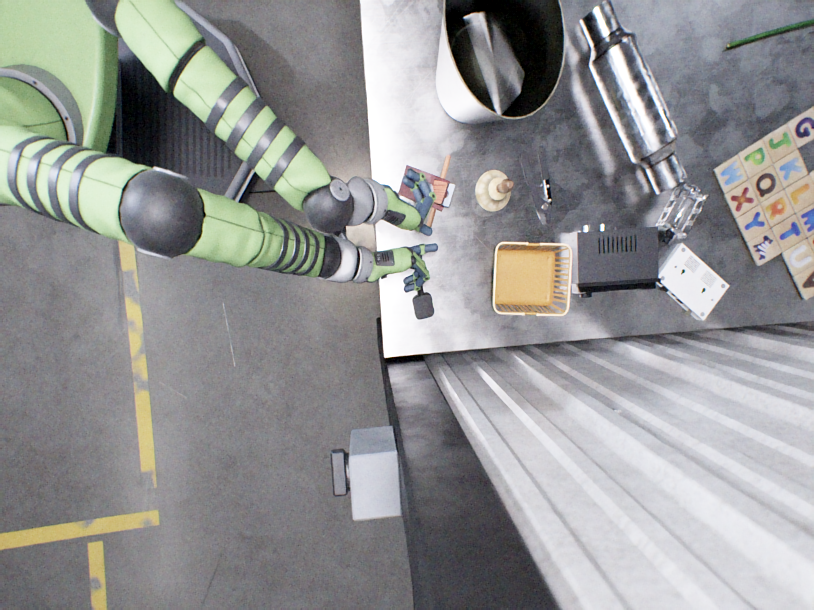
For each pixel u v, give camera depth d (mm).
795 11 1348
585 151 1346
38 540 2248
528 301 1362
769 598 479
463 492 633
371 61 1304
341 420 2278
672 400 987
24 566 2253
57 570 2261
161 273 2196
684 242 1375
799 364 1169
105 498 2250
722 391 1002
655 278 1324
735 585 495
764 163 1362
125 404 2227
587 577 496
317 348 2251
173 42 803
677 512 614
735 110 1358
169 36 804
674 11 1333
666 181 1286
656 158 1276
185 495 2266
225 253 844
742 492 653
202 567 2292
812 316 1404
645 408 928
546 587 462
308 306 2236
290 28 2155
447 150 1328
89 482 2242
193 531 2279
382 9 1297
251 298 2222
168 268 2196
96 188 778
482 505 600
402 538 2328
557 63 1053
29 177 816
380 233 1335
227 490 2274
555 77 1048
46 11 1116
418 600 557
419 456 747
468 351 1494
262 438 2266
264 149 838
